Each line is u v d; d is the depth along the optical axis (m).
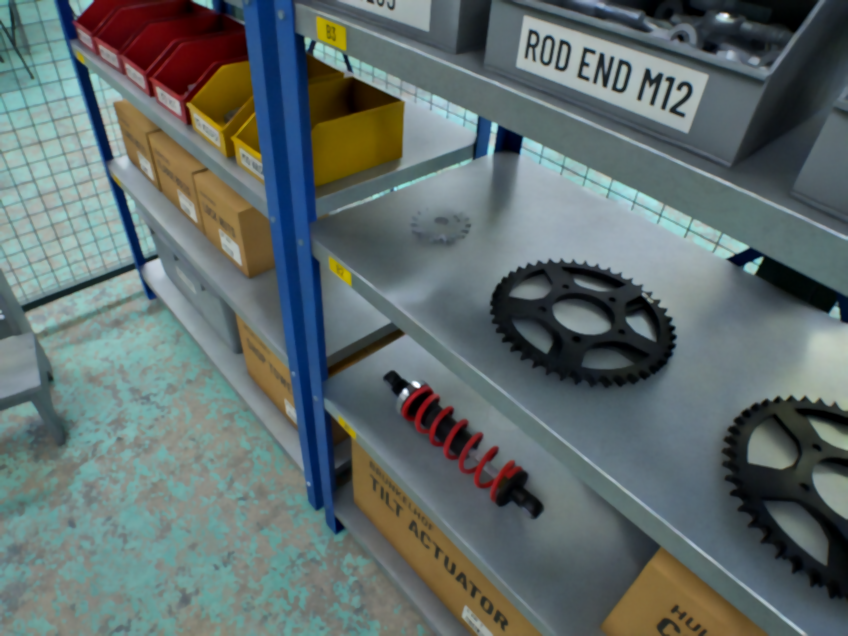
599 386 0.612
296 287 0.931
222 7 1.605
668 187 0.365
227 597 1.220
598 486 0.544
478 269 0.756
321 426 1.083
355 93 1.005
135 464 1.451
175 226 1.387
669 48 0.340
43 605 1.175
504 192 0.913
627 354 0.643
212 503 1.385
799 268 0.323
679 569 0.606
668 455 0.549
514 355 0.640
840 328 0.709
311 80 0.970
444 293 0.715
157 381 1.662
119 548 1.283
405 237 0.802
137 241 1.820
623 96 0.379
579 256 0.792
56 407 1.568
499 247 0.797
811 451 0.546
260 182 0.893
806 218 0.310
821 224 0.306
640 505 0.510
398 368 1.078
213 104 1.023
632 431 0.569
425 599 1.128
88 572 1.236
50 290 1.770
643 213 2.545
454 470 0.918
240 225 1.159
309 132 0.734
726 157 0.346
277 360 1.298
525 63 0.425
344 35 0.549
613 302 0.702
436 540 1.010
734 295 0.747
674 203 0.366
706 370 0.639
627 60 0.366
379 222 0.827
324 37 0.574
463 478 0.908
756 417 0.575
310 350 0.960
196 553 1.288
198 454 1.487
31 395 1.342
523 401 0.591
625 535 0.847
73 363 1.693
